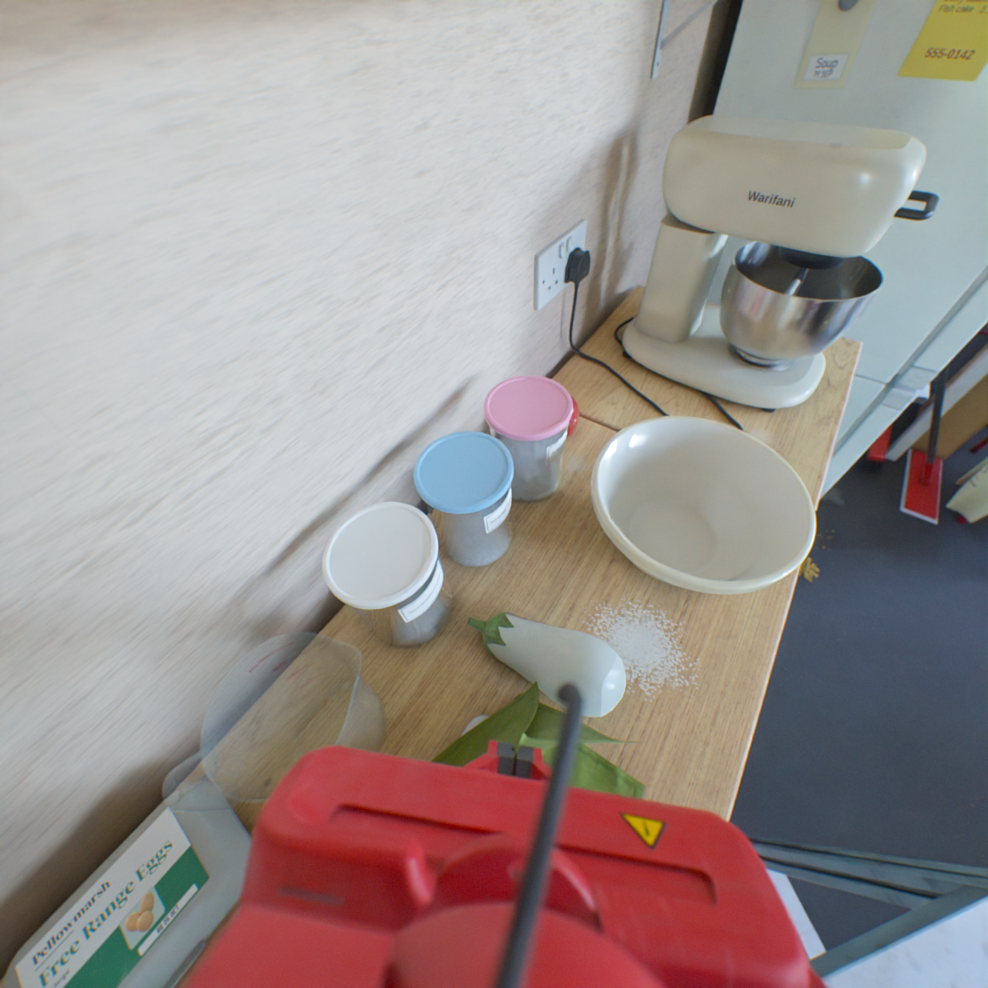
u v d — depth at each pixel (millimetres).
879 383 966
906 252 796
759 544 502
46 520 262
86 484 271
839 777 1093
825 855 703
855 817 1043
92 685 330
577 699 107
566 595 529
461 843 157
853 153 493
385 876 131
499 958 68
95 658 323
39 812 337
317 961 83
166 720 404
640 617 506
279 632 486
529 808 177
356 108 312
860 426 1051
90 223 224
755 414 706
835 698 1205
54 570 276
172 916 319
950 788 1066
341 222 339
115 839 414
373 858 133
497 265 537
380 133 335
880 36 654
